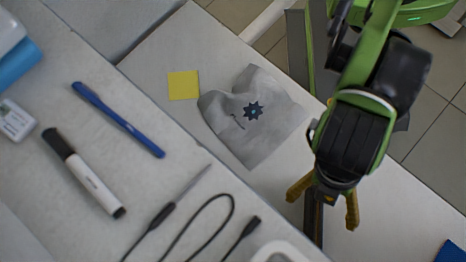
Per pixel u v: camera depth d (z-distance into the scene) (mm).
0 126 478
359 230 911
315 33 1770
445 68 1982
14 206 460
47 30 532
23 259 372
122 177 470
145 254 444
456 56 2003
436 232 909
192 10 1093
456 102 1926
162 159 477
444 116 1904
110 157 478
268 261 436
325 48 1747
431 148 1856
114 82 508
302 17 1898
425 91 1944
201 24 1079
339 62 534
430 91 1944
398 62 493
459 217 919
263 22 2057
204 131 985
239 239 442
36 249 422
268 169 955
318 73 1710
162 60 1046
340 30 474
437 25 2005
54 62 517
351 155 482
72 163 459
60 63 517
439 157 1842
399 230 910
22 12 541
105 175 471
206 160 476
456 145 1860
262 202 461
